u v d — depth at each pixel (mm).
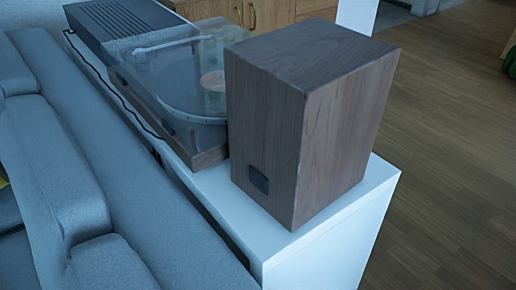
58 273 615
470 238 1554
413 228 1587
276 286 648
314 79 447
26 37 1158
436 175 1853
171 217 614
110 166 708
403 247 1509
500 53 3022
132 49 952
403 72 2717
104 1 1208
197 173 713
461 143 2065
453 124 2209
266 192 596
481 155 1987
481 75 2713
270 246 586
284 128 486
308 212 603
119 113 1085
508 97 2474
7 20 1569
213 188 682
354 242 796
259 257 570
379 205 766
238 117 566
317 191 584
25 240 976
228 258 560
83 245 521
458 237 1556
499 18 3664
